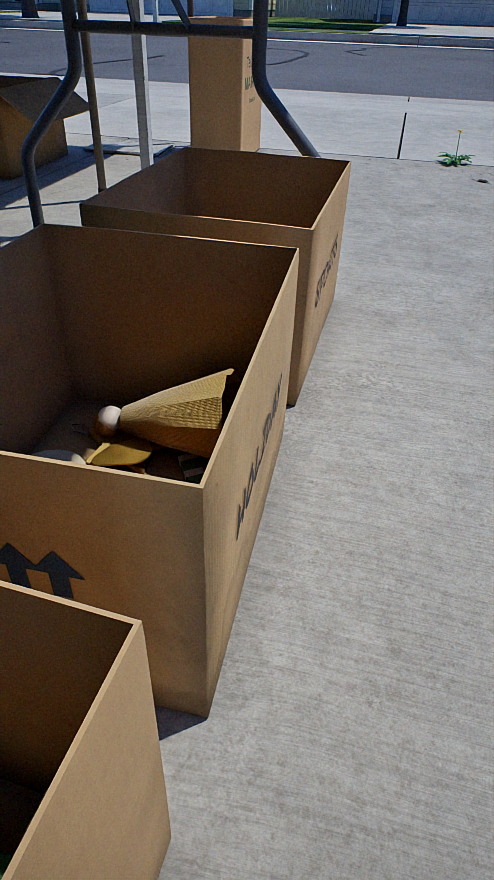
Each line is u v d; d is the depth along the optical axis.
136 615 0.378
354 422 0.759
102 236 0.627
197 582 0.343
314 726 0.438
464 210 1.573
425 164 2.024
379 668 0.478
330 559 0.571
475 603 0.533
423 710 0.450
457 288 1.133
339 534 0.598
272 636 0.500
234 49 1.740
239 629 0.504
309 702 0.453
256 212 1.019
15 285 0.598
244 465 0.431
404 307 1.055
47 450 0.639
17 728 0.333
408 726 0.440
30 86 1.714
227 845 0.375
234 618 0.509
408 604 0.530
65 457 0.630
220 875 0.362
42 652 0.268
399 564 0.568
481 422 0.767
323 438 0.730
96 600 0.378
